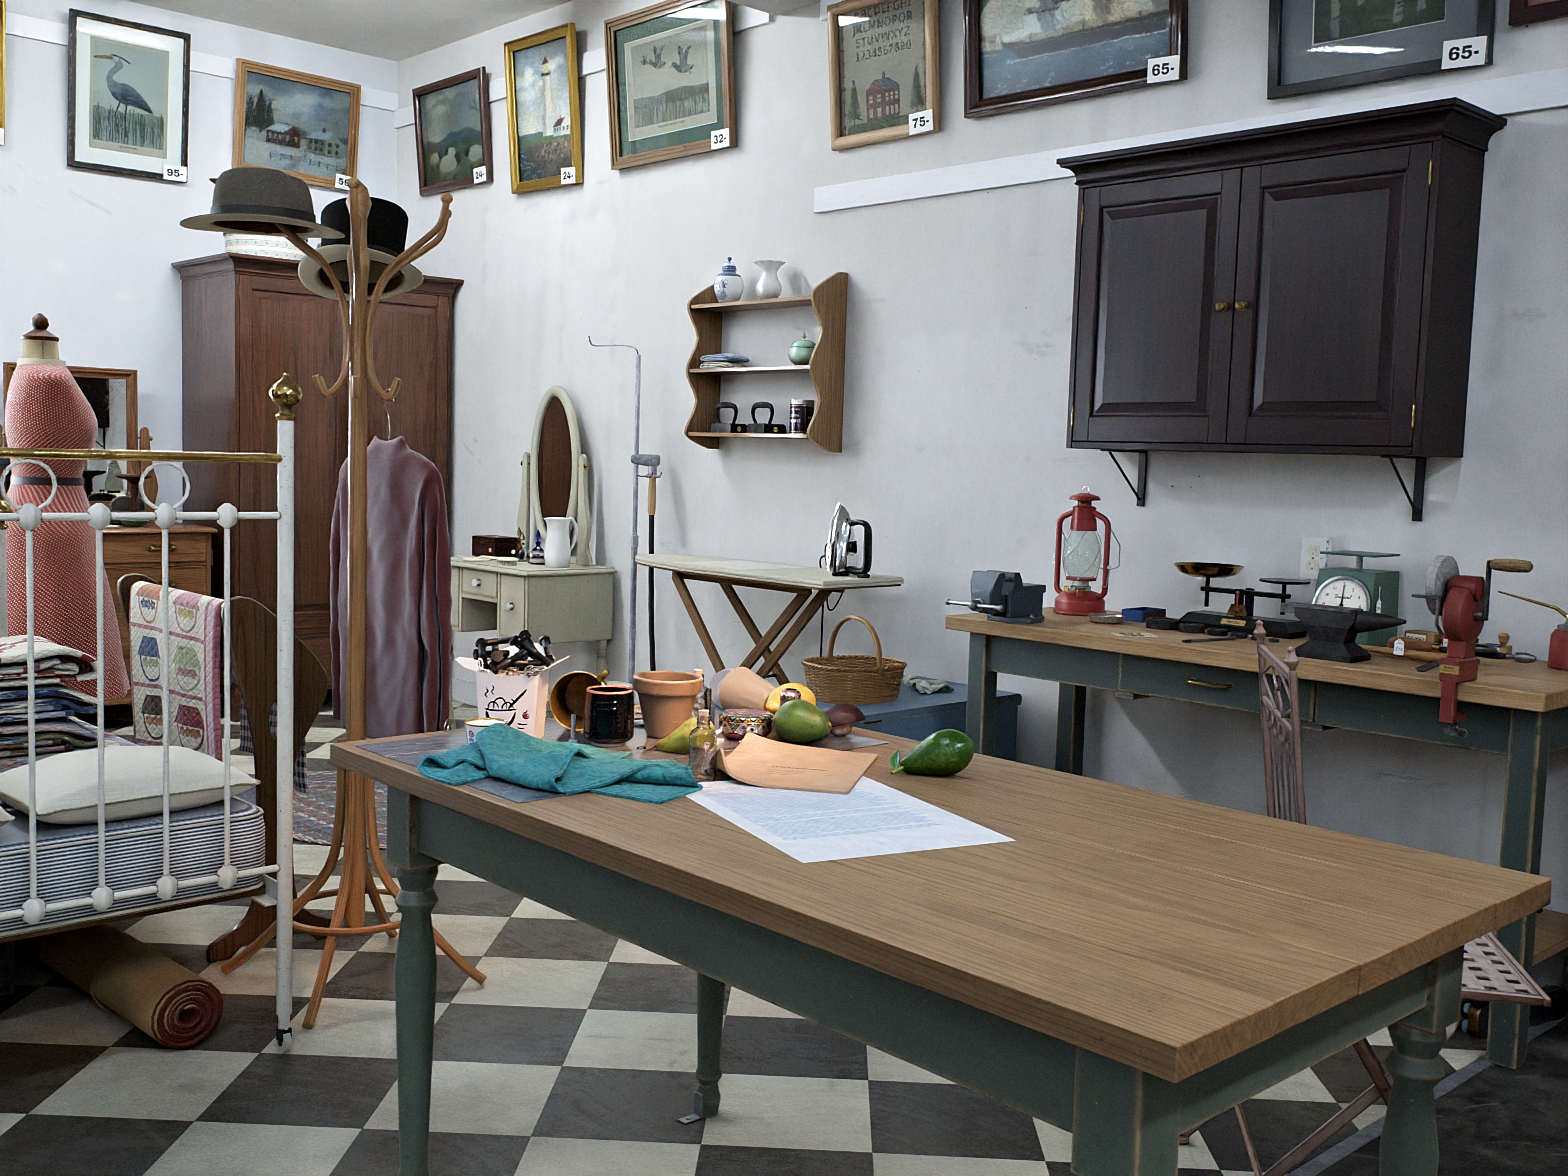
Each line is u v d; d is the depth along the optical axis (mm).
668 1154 2598
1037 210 4517
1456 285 3505
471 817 2133
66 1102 2734
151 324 6631
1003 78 4567
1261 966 1402
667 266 5837
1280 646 3599
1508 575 3545
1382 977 1453
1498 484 3555
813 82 5205
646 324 5948
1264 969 1394
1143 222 3970
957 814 1963
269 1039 3044
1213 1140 2718
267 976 3399
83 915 2725
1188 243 3873
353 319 3249
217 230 3152
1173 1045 1206
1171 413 3935
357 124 7142
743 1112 2772
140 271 6581
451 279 6904
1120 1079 1316
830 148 5155
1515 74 3495
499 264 6721
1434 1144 1760
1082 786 2156
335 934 3219
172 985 2961
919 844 1803
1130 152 3939
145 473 2703
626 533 6095
